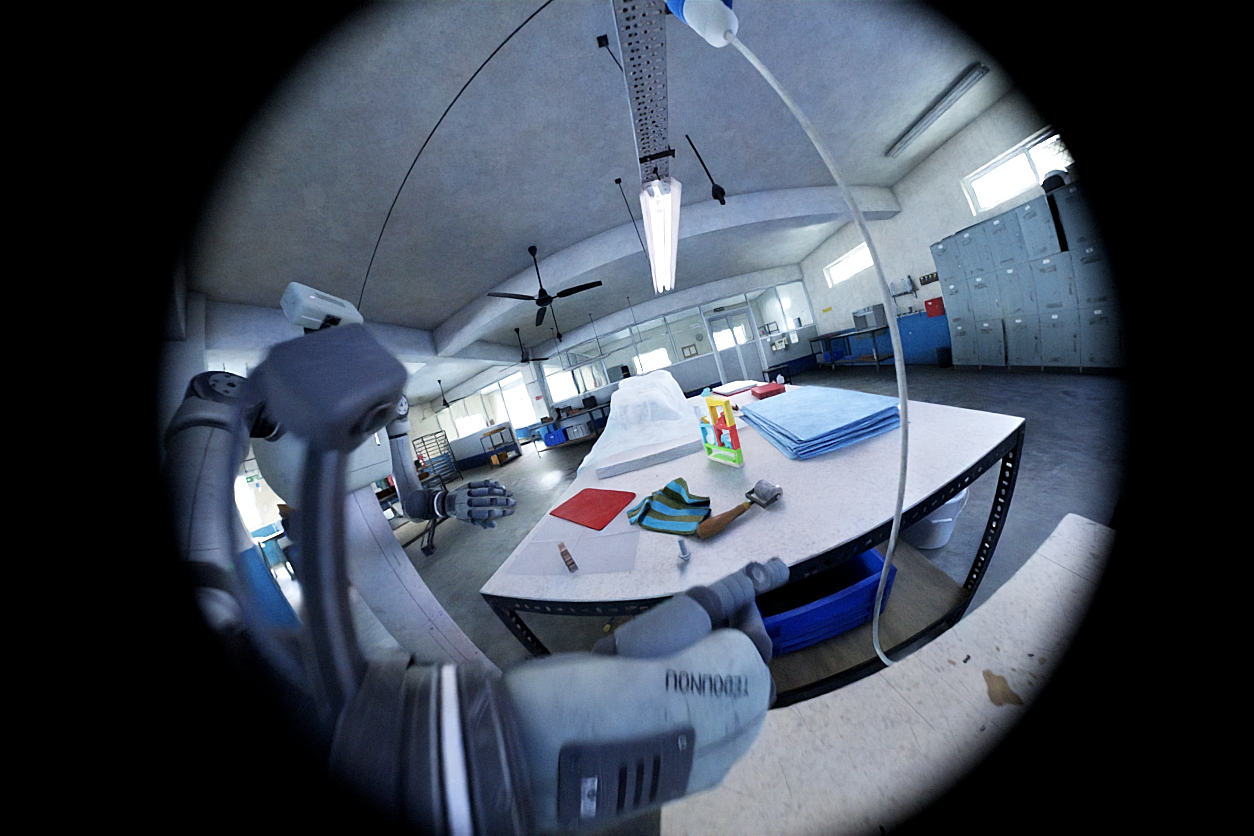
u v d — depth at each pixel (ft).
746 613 0.257
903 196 5.228
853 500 0.879
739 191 6.633
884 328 9.323
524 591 0.972
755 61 0.303
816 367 17.227
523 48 1.276
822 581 1.539
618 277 12.121
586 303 14.381
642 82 1.006
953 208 3.429
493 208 4.607
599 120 3.160
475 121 2.189
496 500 1.212
